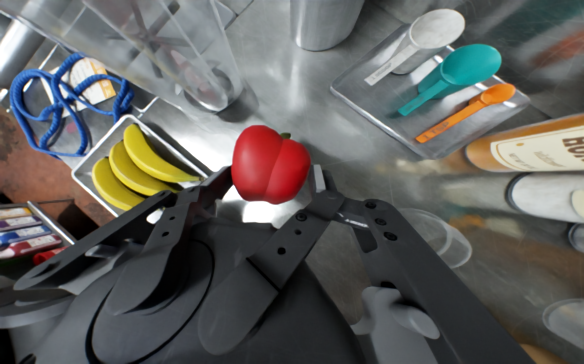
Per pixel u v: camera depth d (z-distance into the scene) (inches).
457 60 5.39
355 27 6.48
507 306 6.48
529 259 6.22
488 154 5.49
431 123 6.28
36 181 57.63
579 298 6.07
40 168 56.76
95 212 54.43
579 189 4.64
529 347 6.31
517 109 5.56
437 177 6.48
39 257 40.68
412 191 6.67
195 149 8.12
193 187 3.11
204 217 2.61
